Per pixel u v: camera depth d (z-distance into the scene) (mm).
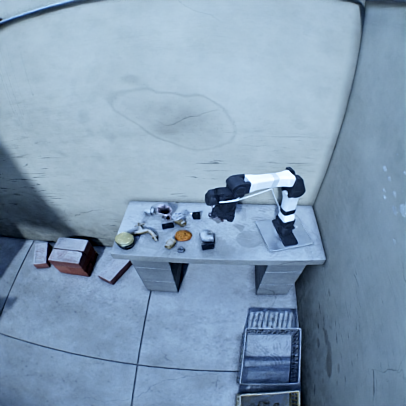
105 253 2039
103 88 1051
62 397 1115
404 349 524
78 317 1605
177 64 962
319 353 1114
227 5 744
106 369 1322
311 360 1188
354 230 1008
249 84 1020
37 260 1883
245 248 1348
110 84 1036
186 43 886
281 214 1266
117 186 1535
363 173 947
